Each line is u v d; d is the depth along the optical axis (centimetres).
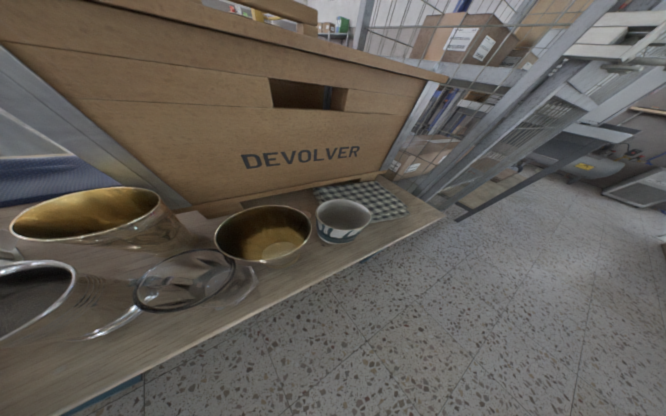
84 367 14.6
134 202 19.6
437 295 80.1
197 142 18.4
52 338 12.8
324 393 50.6
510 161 77.1
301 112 21.1
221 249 14.3
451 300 79.3
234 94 16.4
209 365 51.4
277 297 21.1
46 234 14.3
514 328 73.7
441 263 95.3
